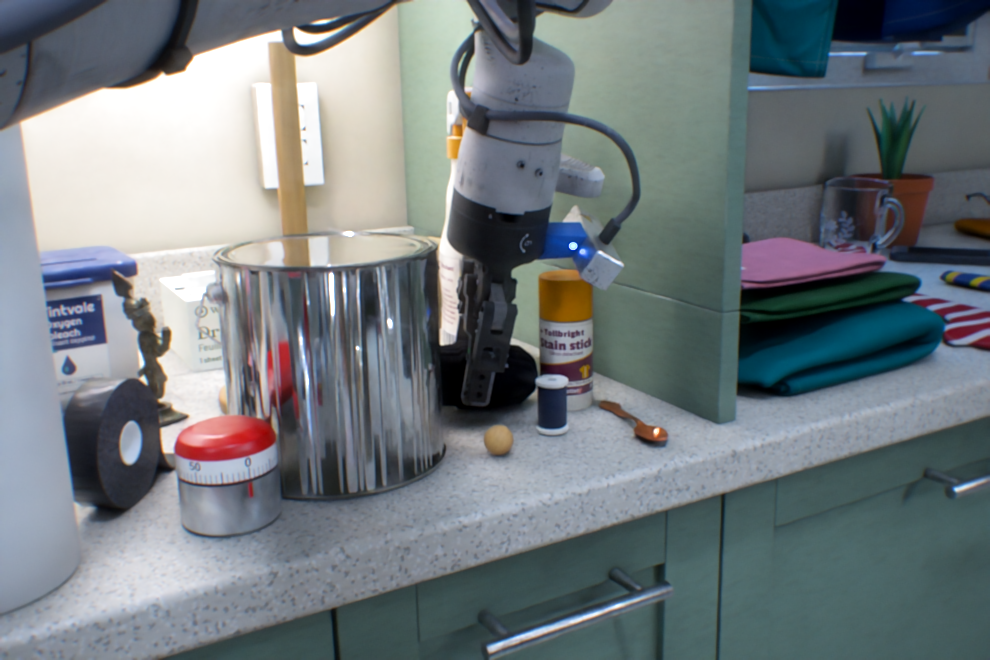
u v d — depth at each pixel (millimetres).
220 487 578
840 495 825
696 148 735
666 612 749
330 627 604
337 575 571
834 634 873
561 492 644
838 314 883
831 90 1543
